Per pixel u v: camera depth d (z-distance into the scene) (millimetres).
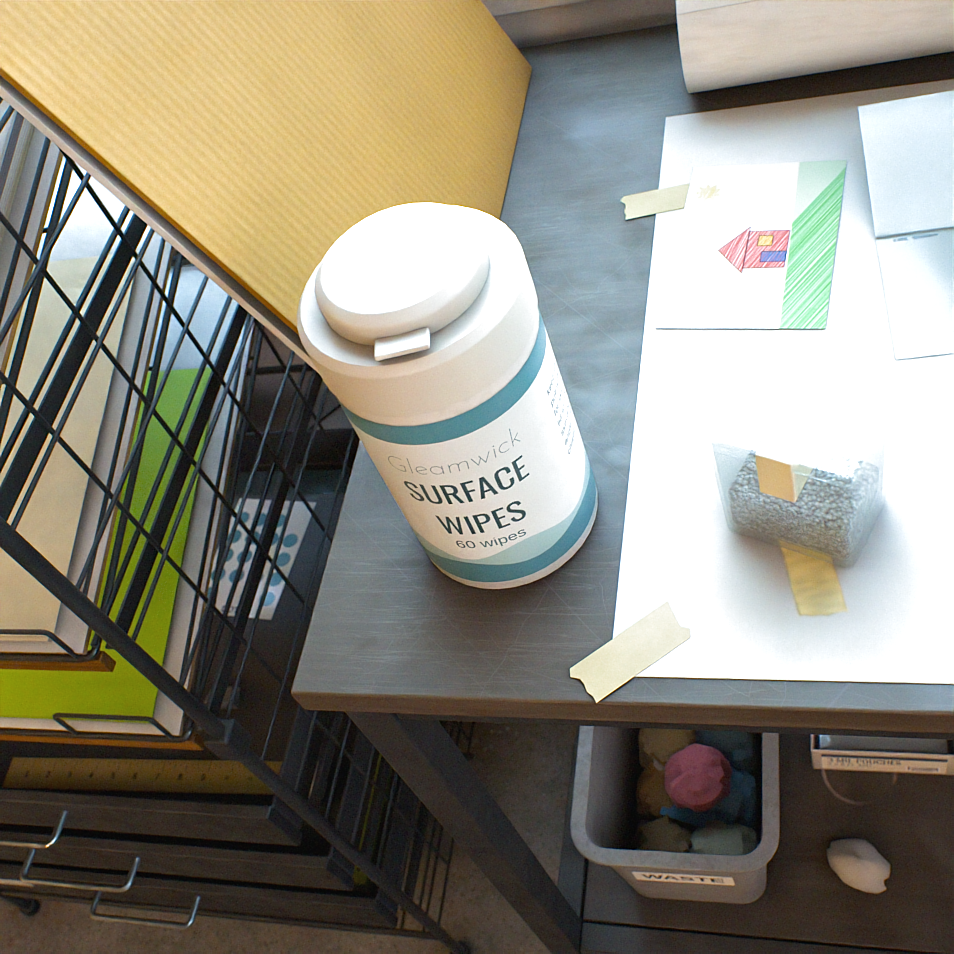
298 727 1029
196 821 1007
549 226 776
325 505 1249
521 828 1421
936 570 546
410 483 539
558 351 704
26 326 700
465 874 1406
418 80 753
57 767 1136
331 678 607
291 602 1182
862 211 701
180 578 905
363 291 477
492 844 813
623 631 574
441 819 784
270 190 606
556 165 814
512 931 1349
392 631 614
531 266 757
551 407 534
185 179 558
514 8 896
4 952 1518
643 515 612
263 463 1310
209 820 998
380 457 534
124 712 869
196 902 1252
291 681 1123
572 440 567
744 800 1036
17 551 644
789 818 1062
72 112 511
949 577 542
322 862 1074
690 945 1020
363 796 1092
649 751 1085
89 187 725
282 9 654
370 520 665
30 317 703
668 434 640
